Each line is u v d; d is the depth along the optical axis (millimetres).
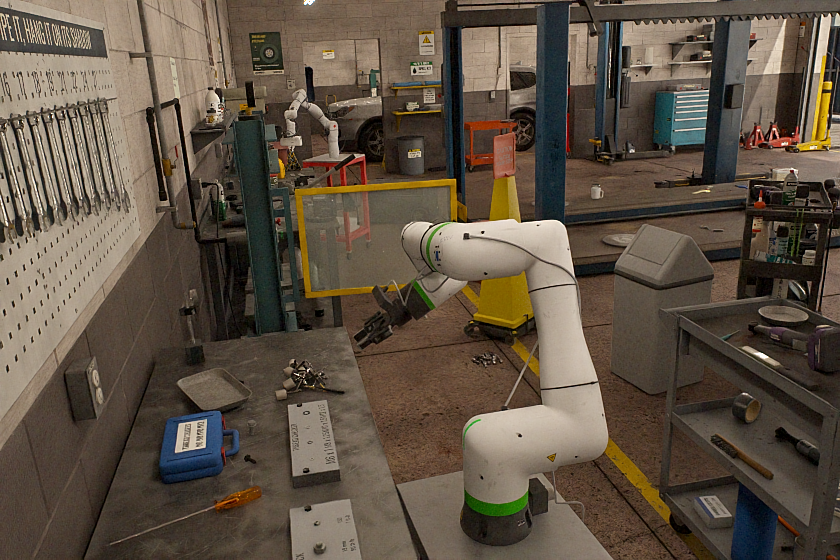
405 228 1847
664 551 2452
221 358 2073
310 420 1626
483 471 1333
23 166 1153
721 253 5667
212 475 1470
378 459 1506
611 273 5544
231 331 4111
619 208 7196
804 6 7759
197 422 1601
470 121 11167
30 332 1105
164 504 1386
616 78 11036
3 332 1002
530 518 1410
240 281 4865
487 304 4329
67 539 1228
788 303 2363
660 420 3318
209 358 2078
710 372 3781
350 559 1171
